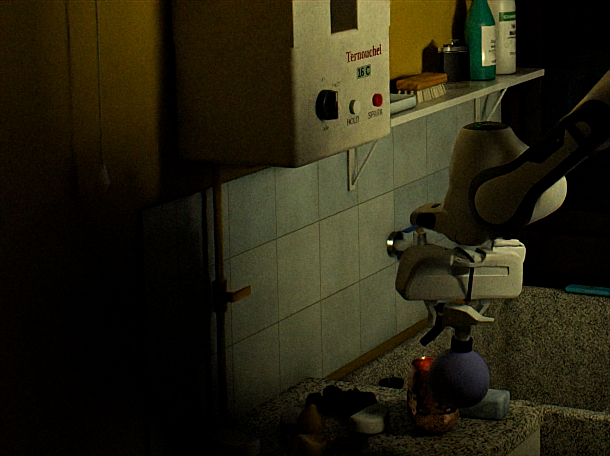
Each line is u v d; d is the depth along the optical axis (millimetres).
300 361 3053
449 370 2571
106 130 2518
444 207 2553
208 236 2765
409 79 3282
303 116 2607
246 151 2627
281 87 2590
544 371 3795
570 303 3753
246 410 2890
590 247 3789
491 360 3750
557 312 3768
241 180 2851
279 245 2972
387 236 3353
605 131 2362
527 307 3796
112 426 2556
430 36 3521
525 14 3828
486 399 2835
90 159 2485
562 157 2378
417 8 3461
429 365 2822
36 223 2377
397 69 3387
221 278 2750
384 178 3333
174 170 2684
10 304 2332
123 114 2556
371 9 2800
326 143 2676
